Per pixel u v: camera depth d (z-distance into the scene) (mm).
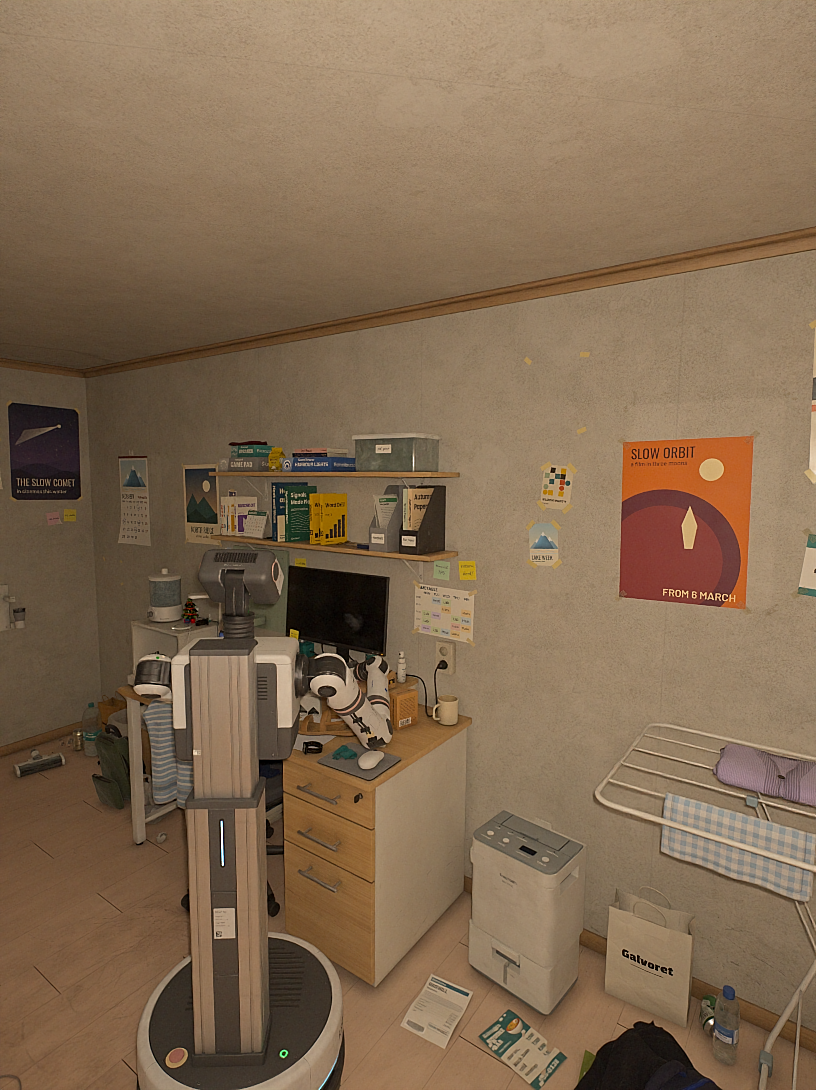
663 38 898
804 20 861
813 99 1040
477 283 2040
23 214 1519
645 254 1766
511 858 1867
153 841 2754
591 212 1488
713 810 1390
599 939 2116
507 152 1216
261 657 1463
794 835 1298
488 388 2191
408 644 2505
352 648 2492
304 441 2750
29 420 3568
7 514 3510
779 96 1033
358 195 1406
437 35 894
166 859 2626
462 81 998
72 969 2039
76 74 986
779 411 1680
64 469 3748
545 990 1821
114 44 917
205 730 1365
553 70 970
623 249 1728
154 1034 1520
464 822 2371
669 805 1440
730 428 1753
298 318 2507
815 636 1677
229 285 2077
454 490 2312
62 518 3761
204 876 1388
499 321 2143
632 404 1905
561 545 2082
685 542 1849
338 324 2548
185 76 990
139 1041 1503
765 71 969
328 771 1925
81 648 3915
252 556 1516
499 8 842
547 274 1945
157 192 1397
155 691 1530
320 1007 1600
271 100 1052
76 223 1572
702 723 1867
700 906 1918
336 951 2015
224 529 2905
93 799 3107
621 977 1928
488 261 1831
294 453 2545
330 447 2661
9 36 902
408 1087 1652
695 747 1729
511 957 1881
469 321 2212
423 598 2438
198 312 2424
